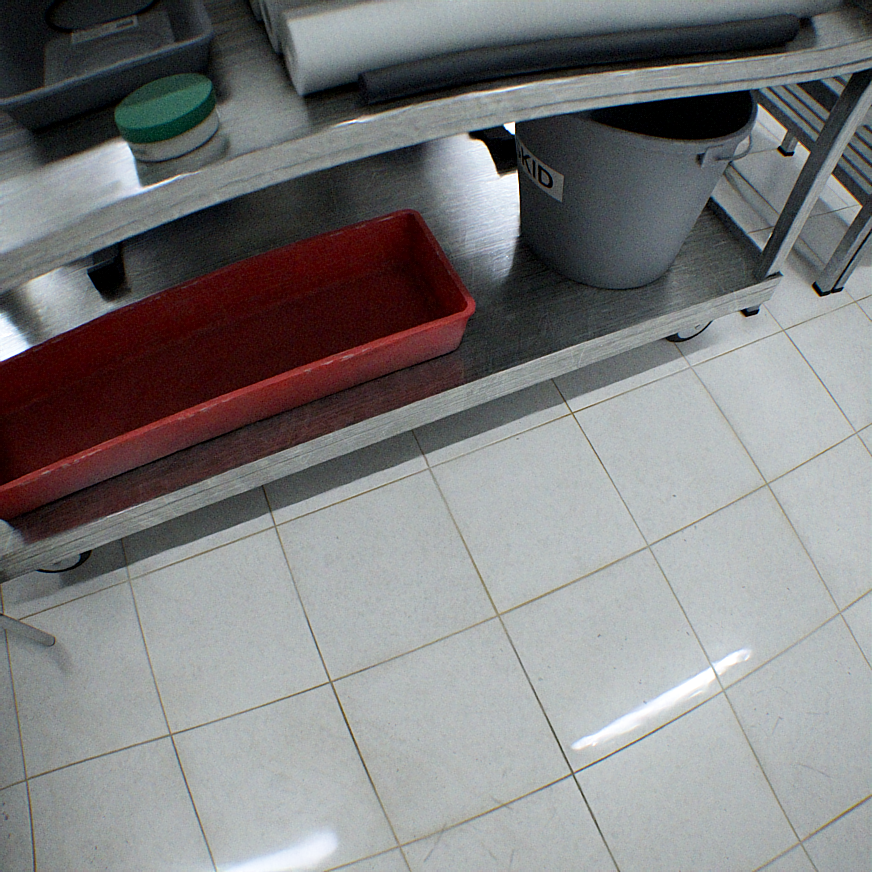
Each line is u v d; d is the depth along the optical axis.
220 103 0.406
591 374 0.886
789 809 0.598
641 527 0.776
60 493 0.615
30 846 0.589
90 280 0.785
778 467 0.811
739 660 0.689
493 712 0.675
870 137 0.889
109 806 0.612
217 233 0.814
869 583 0.724
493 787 0.633
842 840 0.580
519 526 0.781
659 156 0.540
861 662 0.674
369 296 0.745
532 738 0.659
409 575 0.754
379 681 0.693
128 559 0.763
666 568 0.750
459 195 0.837
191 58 0.412
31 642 0.704
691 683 0.680
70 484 0.608
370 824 0.614
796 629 0.702
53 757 0.636
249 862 0.589
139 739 0.653
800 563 0.743
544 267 0.770
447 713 0.675
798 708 0.654
